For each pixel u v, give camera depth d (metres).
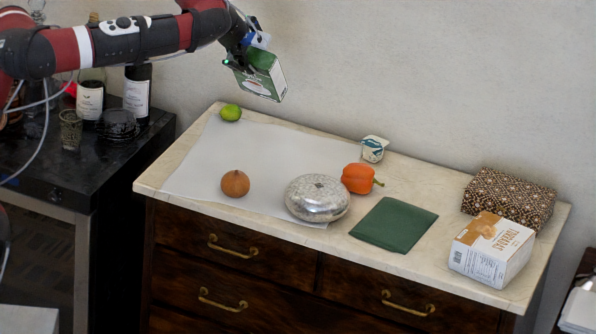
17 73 2.781
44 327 3.179
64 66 2.804
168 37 2.862
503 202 3.363
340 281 3.318
